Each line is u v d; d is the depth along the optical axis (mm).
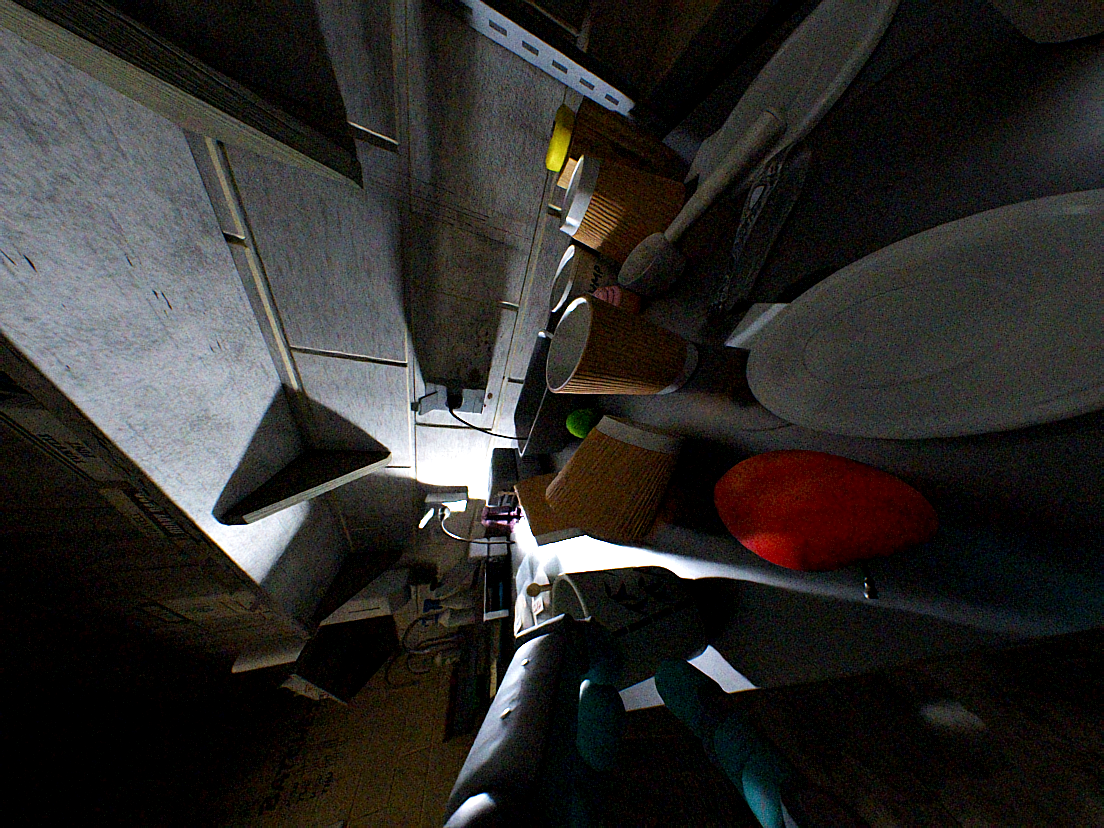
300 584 665
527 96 332
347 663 1432
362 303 441
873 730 632
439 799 1605
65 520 591
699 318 218
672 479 219
